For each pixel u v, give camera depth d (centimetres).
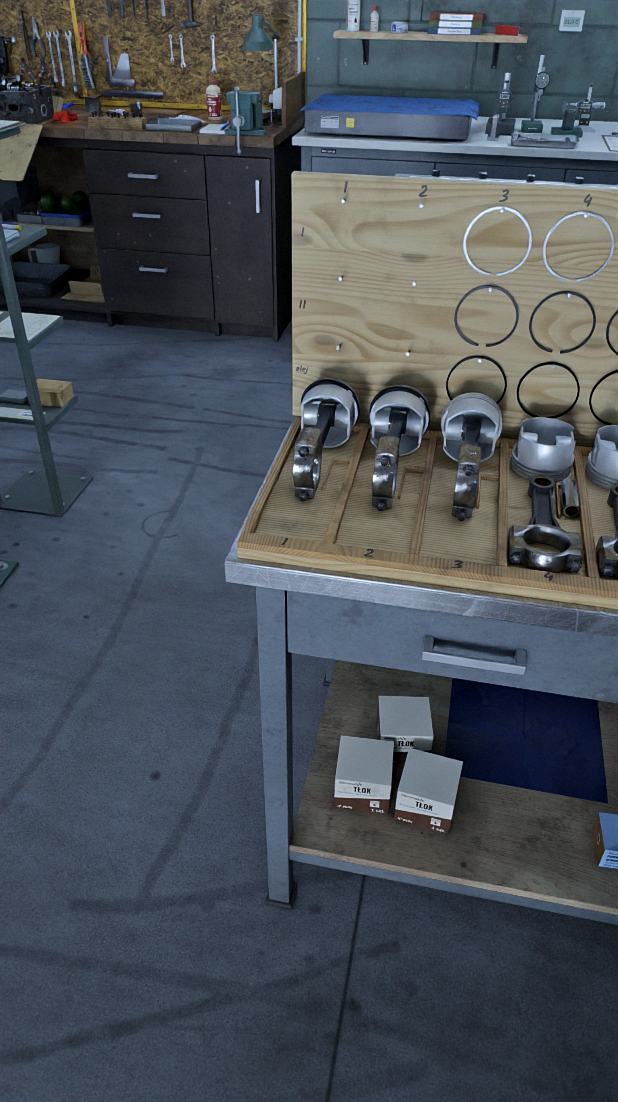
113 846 159.0
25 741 180.2
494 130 297.5
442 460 113.6
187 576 229.0
